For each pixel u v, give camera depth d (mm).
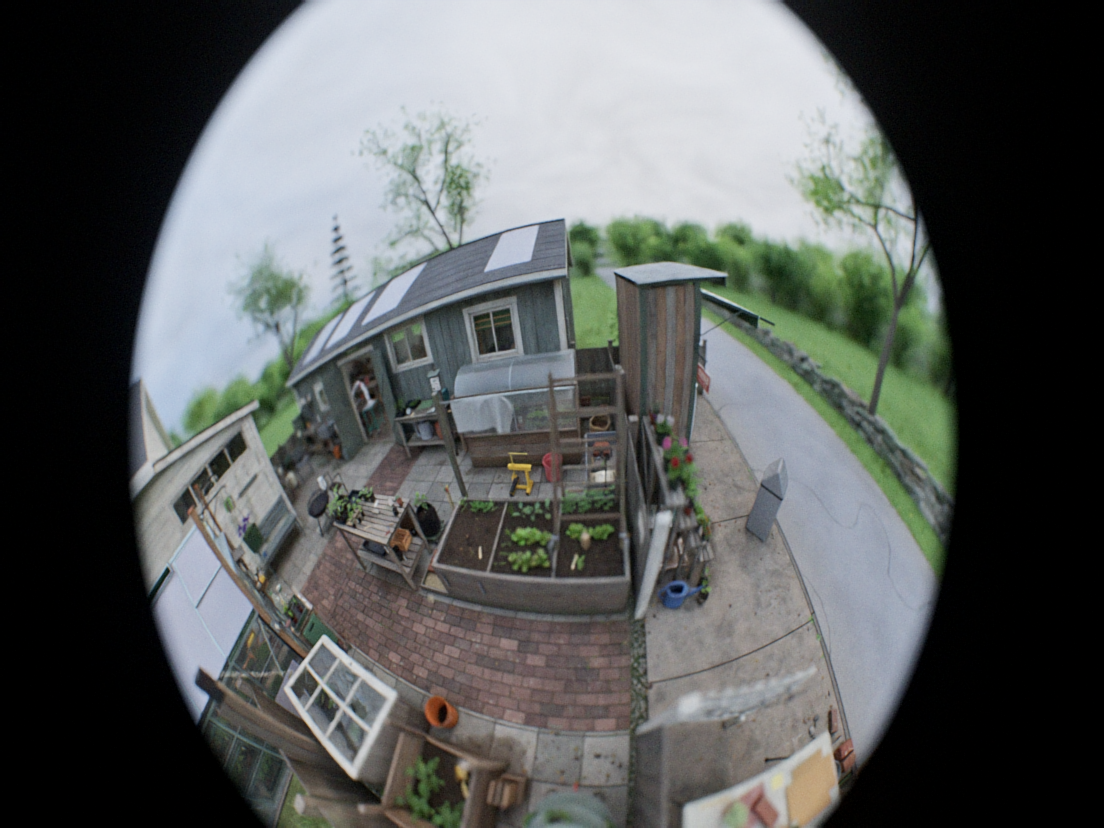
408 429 5487
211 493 1346
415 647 2087
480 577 2211
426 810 626
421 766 857
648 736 955
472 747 1333
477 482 4133
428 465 4711
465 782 898
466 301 4052
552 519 2647
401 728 952
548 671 1894
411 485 4309
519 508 2839
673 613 2036
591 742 1318
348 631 2097
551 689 1754
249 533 934
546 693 1728
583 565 2176
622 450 2037
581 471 3944
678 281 2088
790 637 1219
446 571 2296
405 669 1874
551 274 3530
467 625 2327
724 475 3193
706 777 757
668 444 1895
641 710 1431
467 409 2567
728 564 2188
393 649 2033
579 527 2490
